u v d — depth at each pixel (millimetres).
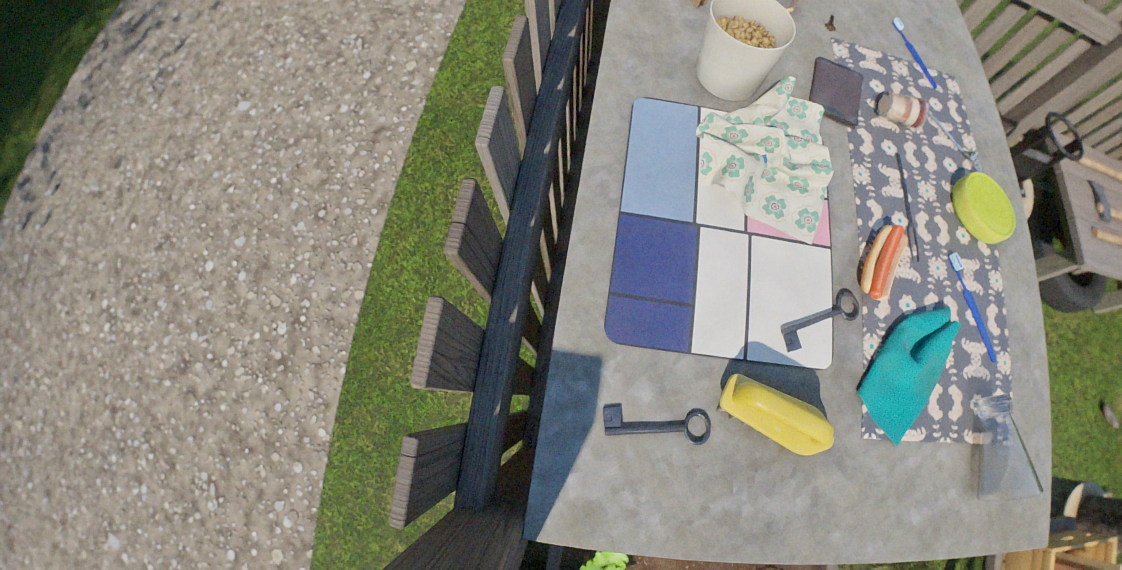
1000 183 623
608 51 675
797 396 520
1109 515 833
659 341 537
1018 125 1333
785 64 678
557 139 670
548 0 589
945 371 525
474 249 439
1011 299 559
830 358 531
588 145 621
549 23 631
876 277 532
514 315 535
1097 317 1589
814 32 706
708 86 641
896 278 565
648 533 473
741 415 480
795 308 550
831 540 466
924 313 535
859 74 655
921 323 529
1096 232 1125
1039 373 523
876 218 593
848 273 569
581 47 1187
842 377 527
